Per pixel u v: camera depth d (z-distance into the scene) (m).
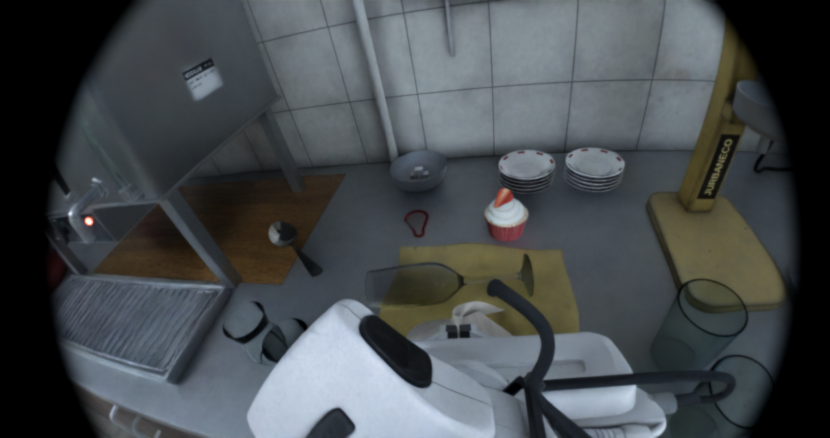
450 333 0.261
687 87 0.554
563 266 0.473
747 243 0.423
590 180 0.567
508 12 0.532
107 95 0.310
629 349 0.368
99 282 0.600
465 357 0.199
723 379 0.115
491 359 0.194
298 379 0.110
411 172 0.680
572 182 0.593
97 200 0.419
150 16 0.347
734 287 0.379
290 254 0.590
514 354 0.197
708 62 0.513
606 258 0.471
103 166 0.368
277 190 0.769
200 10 0.427
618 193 0.571
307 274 0.547
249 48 0.538
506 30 0.553
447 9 0.534
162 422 0.393
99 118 0.316
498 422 0.105
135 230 0.761
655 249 0.467
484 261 0.505
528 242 0.520
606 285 0.438
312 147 0.788
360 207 0.664
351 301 0.122
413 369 0.110
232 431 0.369
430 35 0.579
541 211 0.569
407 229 0.591
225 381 0.421
